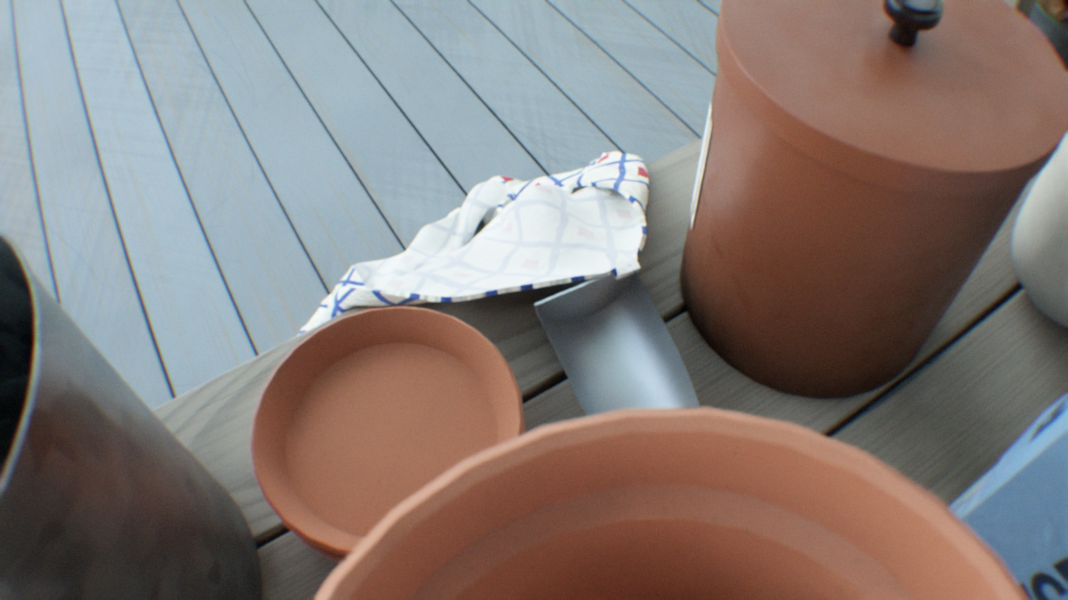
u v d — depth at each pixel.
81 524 0.236
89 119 0.879
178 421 0.462
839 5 0.357
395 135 0.833
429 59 0.908
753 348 0.444
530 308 0.504
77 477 0.236
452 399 0.439
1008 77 0.326
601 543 0.202
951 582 0.160
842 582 0.185
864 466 0.164
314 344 0.446
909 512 0.160
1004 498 0.248
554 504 0.195
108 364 0.304
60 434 0.228
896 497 0.160
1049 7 0.641
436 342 0.457
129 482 0.272
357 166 0.807
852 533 0.181
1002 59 0.334
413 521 0.161
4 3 1.072
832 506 0.179
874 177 0.305
